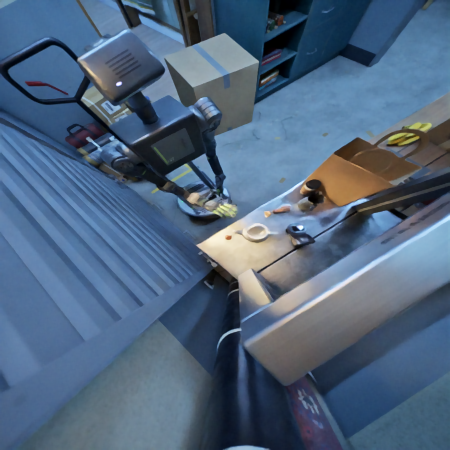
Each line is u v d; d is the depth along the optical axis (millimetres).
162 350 382
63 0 965
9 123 865
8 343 201
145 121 529
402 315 560
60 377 176
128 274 474
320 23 1429
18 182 489
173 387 326
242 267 755
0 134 712
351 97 1798
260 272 744
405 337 491
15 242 318
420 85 1747
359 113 1746
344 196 692
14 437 130
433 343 438
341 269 255
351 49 1839
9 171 506
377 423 361
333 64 1919
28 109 1285
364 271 222
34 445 173
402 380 404
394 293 213
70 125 1524
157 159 645
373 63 1835
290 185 1647
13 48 1016
